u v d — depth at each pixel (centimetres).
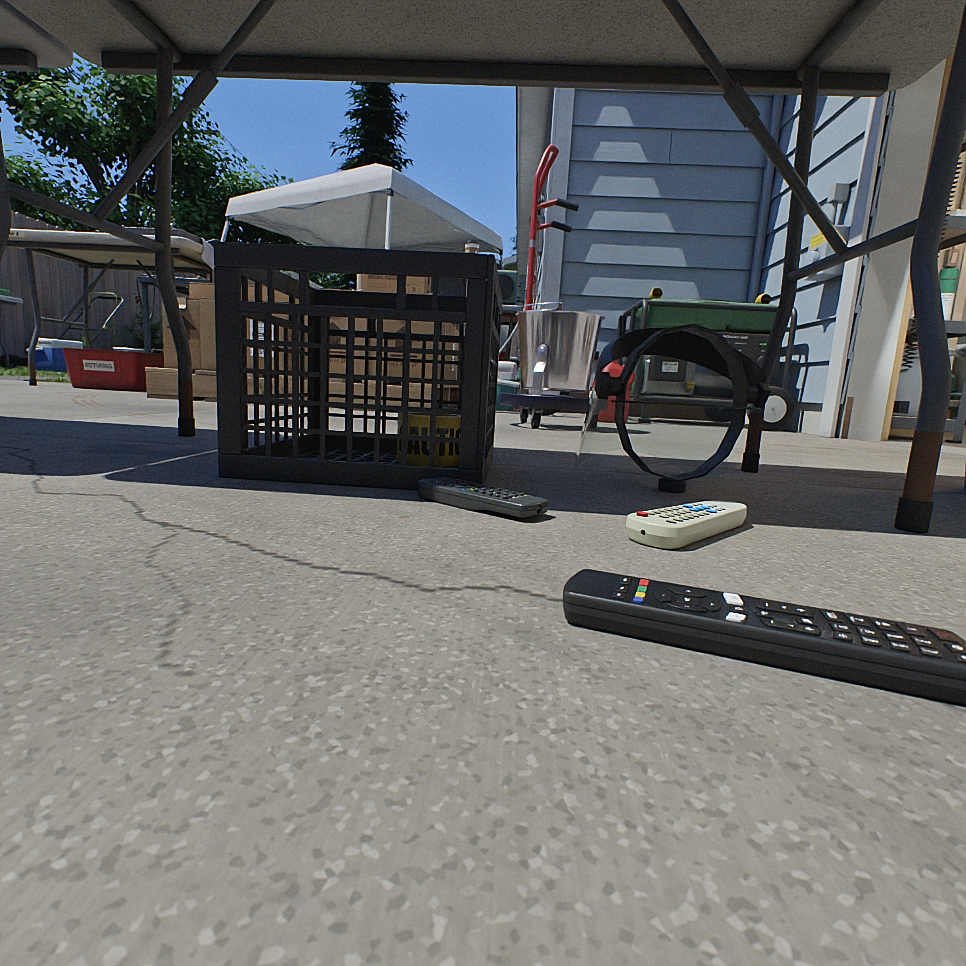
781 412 250.1
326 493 64.2
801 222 92.7
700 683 26.3
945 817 18.5
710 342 83.6
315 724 21.6
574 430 187.8
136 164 81.5
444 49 95.9
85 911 13.7
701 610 29.9
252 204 619.0
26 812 16.6
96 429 113.4
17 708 21.5
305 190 576.6
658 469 101.3
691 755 21.0
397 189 526.5
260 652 26.9
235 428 68.7
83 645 26.6
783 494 81.7
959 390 700.6
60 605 30.8
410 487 68.6
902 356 243.7
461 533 50.3
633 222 312.4
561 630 31.2
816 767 20.7
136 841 15.8
